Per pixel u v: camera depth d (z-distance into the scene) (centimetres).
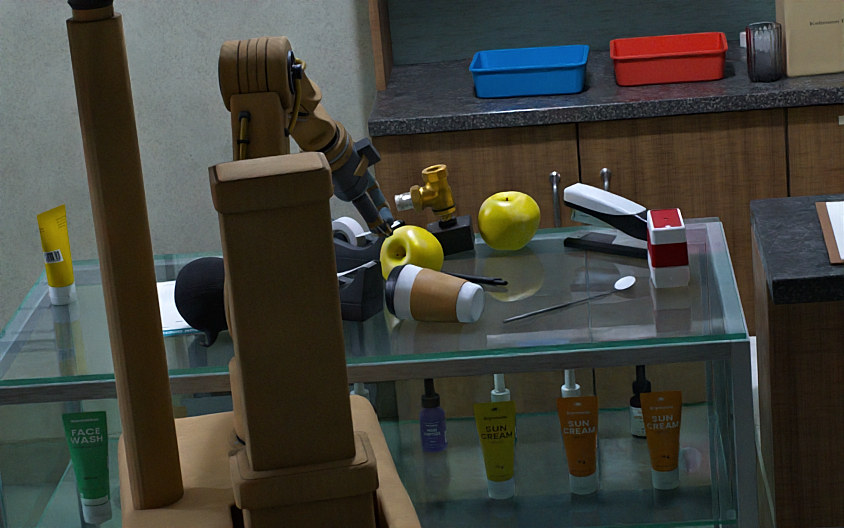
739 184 411.6
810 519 256.9
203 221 465.5
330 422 210.1
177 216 465.4
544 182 413.4
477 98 418.5
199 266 262.7
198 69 455.5
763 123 407.8
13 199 466.1
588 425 269.1
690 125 408.7
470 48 449.3
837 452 254.2
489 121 408.3
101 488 274.2
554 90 414.8
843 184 410.6
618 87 417.1
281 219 203.6
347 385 209.8
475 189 414.5
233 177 202.6
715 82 414.3
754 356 307.2
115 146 209.5
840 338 250.0
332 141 256.4
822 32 410.4
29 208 466.5
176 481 221.1
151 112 458.8
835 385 251.7
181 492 222.1
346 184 258.7
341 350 208.5
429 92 426.3
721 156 410.2
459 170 413.5
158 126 459.6
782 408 252.9
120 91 208.5
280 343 207.1
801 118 407.2
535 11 446.3
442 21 447.9
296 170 203.1
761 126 408.0
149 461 219.0
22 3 453.1
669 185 412.4
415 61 450.7
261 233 203.7
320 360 208.2
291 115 250.6
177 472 221.2
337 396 209.5
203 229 466.0
